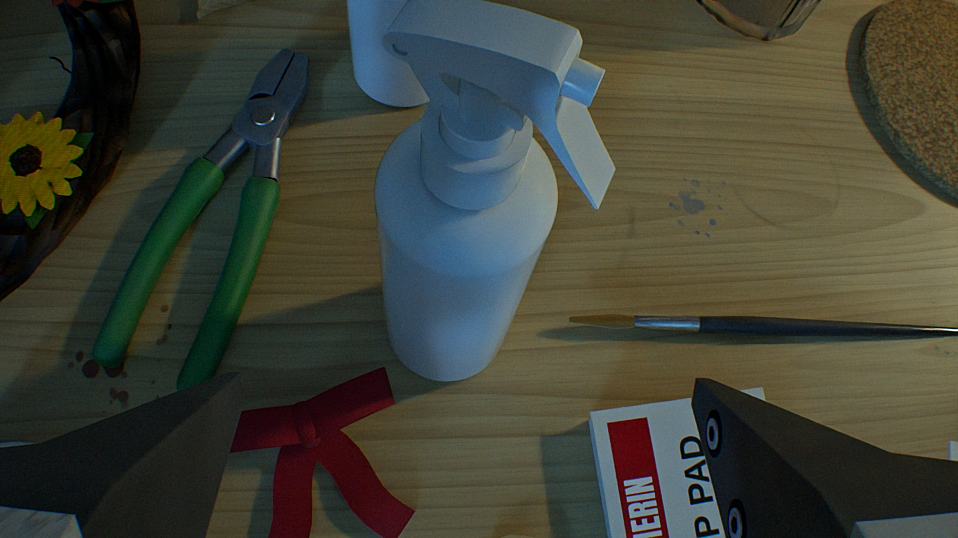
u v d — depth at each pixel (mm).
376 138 357
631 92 384
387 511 290
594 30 397
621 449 301
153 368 305
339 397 291
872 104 398
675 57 396
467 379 318
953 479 86
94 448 93
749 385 330
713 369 331
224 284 309
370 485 292
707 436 127
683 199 363
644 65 391
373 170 351
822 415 328
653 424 306
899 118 390
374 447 304
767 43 408
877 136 393
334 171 349
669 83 389
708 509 294
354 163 351
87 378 300
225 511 287
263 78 348
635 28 401
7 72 352
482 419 313
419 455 304
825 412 329
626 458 300
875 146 390
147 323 312
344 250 334
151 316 313
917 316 353
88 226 325
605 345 330
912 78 403
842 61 411
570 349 328
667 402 310
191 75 361
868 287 356
